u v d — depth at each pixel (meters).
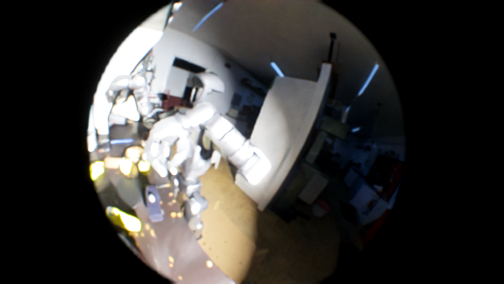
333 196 2.172
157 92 1.747
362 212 1.306
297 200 1.697
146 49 0.254
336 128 0.937
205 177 1.565
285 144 1.144
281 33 1.067
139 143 0.382
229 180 1.727
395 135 1.149
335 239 0.846
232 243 0.741
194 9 0.647
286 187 1.850
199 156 0.387
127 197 0.148
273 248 0.767
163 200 0.225
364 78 0.905
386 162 1.415
